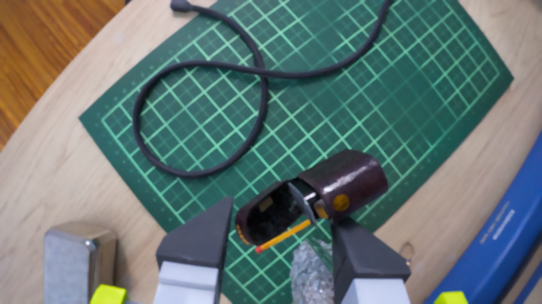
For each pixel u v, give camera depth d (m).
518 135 0.332
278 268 0.299
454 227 0.320
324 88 0.309
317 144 0.306
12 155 0.282
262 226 0.172
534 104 0.336
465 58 0.325
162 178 0.293
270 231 0.175
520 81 0.335
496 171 0.327
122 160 0.290
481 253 0.284
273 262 0.299
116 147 0.290
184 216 0.294
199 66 0.295
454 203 0.320
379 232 0.312
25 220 0.281
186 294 0.107
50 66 1.123
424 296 0.314
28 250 0.280
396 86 0.315
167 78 0.297
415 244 0.315
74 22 1.137
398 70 0.316
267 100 0.298
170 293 0.106
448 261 0.318
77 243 0.228
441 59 0.322
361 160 0.149
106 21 1.150
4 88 1.099
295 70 0.307
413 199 0.316
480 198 0.324
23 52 1.112
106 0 1.152
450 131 0.319
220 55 0.302
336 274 0.143
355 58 0.306
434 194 0.318
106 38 0.295
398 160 0.313
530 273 0.248
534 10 0.344
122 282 0.289
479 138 0.326
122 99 0.292
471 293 0.256
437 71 0.321
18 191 0.281
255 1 0.306
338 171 0.149
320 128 0.307
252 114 0.302
